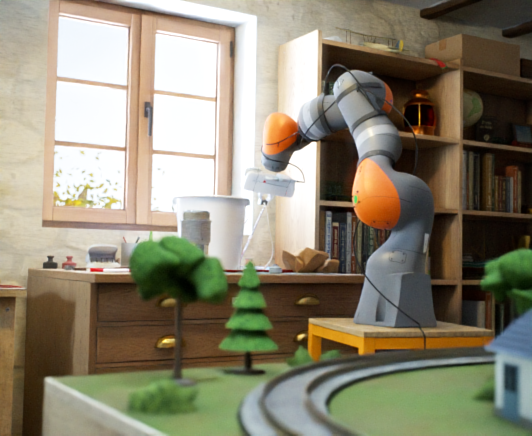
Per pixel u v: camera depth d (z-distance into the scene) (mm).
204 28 3469
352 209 3397
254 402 619
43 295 2658
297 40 3310
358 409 634
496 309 3758
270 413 539
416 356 894
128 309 2304
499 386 616
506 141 3814
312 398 641
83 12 3186
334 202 3202
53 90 3112
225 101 3511
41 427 2612
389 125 2398
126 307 2301
